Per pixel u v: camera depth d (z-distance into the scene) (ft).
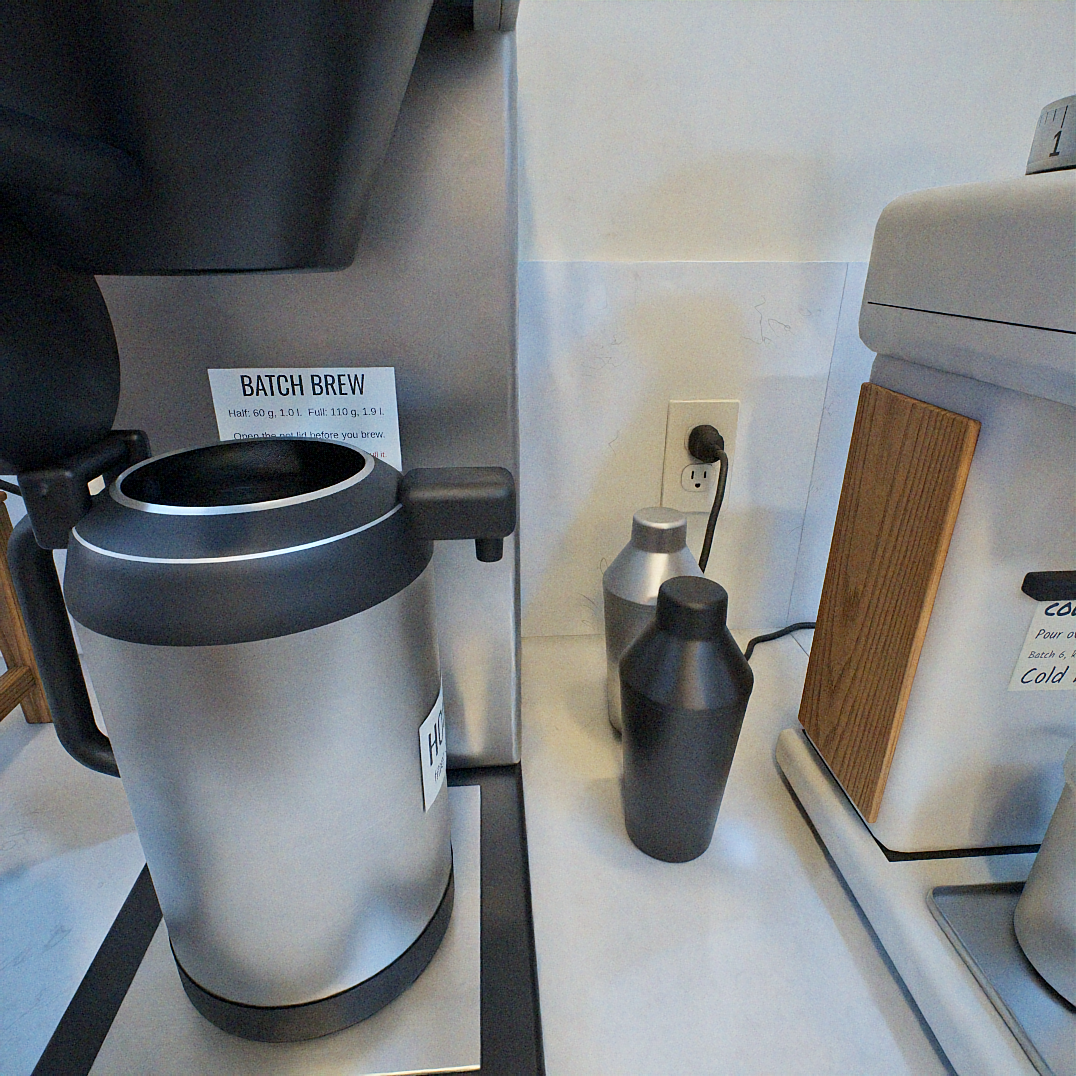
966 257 1.036
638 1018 1.230
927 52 1.846
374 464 0.975
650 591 1.705
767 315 2.050
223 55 0.584
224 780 0.846
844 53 1.832
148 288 1.153
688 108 1.854
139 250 0.672
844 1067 1.158
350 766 0.904
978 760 1.284
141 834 0.966
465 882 1.328
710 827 1.519
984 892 1.299
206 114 0.607
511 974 1.171
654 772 1.426
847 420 2.201
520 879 1.346
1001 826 1.360
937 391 1.170
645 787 1.463
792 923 1.404
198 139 0.617
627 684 1.397
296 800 0.880
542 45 1.772
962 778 1.299
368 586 0.845
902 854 1.394
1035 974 1.161
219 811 0.866
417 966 1.135
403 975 1.110
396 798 0.987
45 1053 1.055
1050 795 1.336
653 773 1.429
